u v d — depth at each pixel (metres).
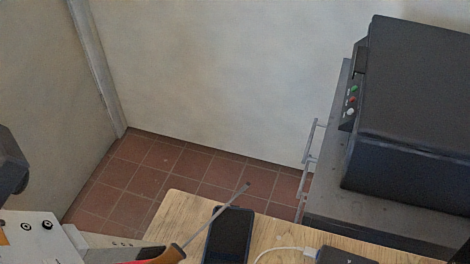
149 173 1.724
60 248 0.256
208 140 1.779
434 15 0.993
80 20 1.388
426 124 0.685
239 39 1.305
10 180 0.166
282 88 1.398
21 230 0.247
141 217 1.574
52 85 1.350
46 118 1.359
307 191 1.620
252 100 1.496
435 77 0.773
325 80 1.303
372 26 0.911
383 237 0.779
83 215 1.589
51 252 0.247
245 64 1.377
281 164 1.720
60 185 1.521
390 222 0.776
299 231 0.668
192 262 0.639
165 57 1.489
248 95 1.484
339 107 1.007
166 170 1.731
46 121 1.363
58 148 1.463
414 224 0.768
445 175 0.692
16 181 0.169
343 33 1.147
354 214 0.795
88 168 1.691
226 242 0.649
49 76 1.324
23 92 1.219
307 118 1.462
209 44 1.366
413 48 0.842
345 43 1.170
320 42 1.201
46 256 0.240
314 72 1.295
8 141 0.174
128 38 1.481
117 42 1.518
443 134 0.667
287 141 1.596
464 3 0.932
